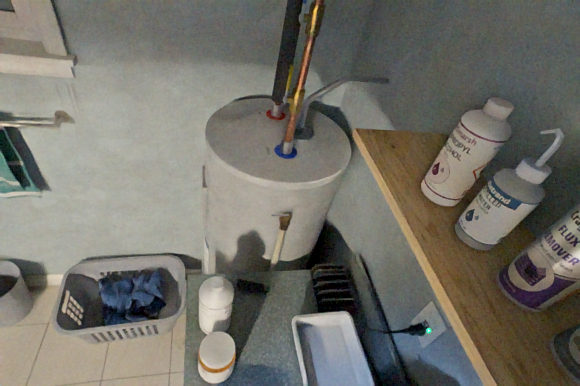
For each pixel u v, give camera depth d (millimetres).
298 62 1169
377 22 1035
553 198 511
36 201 1432
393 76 946
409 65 872
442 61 750
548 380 365
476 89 656
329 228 1425
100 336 1590
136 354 1677
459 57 700
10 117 1150
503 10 599
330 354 938
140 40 1037
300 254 1188
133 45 1045
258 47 1110
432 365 777
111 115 1202
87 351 1650
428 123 797
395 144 667
